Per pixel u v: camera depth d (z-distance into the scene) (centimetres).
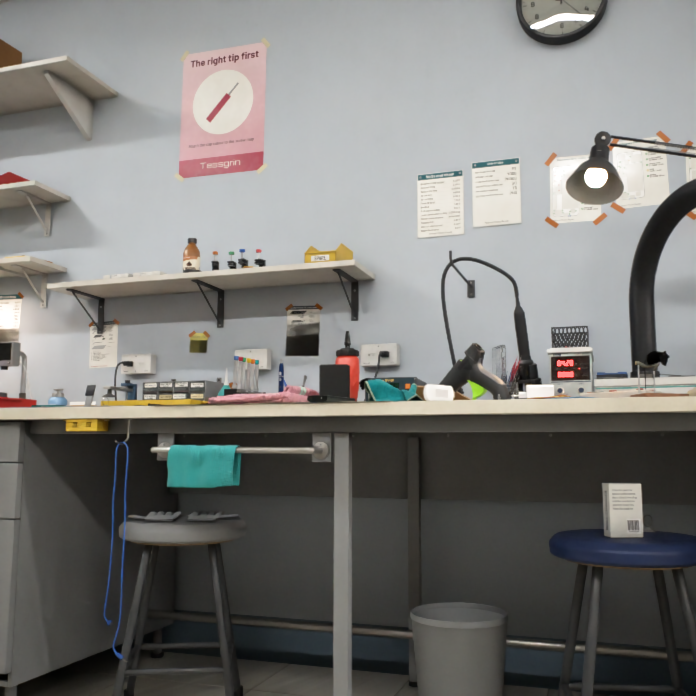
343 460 172.3
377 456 240.3
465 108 253.8
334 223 263.5
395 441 239.1
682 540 159.0
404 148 258.8
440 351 246.2
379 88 264.5
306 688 223.3
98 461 226.3
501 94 250.5
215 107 284.4
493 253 244.8
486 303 243.5
